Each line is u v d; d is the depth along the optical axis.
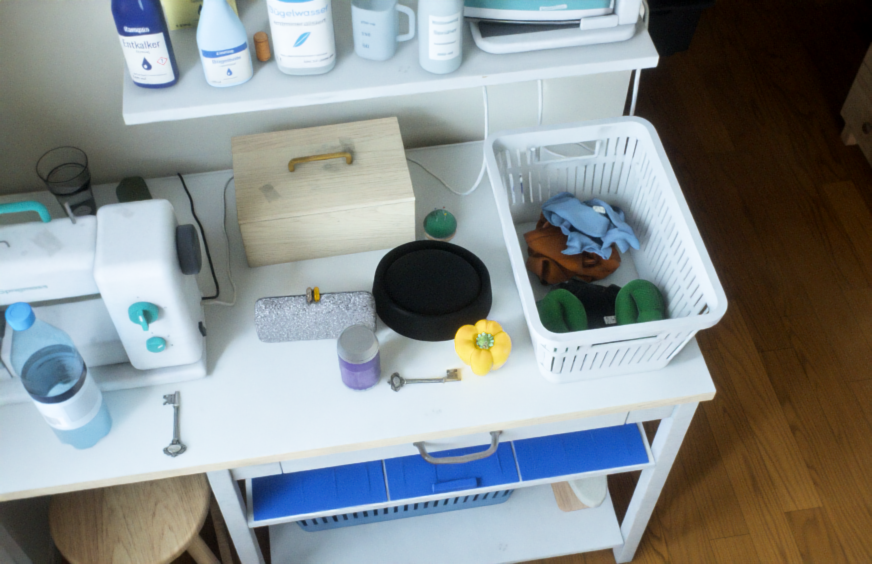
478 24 1.571
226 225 1.840
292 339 1.666
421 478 1.820
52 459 1.555
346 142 1.786
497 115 1.959
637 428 1.881
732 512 2.312
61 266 1.427
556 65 1.550
